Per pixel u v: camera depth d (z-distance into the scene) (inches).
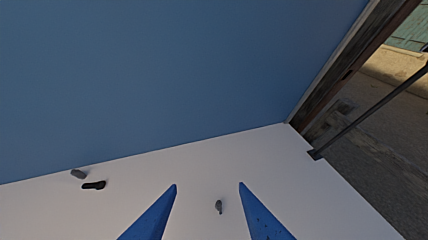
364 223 19.21
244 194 4.36
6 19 8.78
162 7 10.97
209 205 18.83
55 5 9.06
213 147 26.22
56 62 11.14
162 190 19.61
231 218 17.97
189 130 23.65
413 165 22.24
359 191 59.21
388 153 24.73
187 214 17.79
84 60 11.68
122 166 21.59
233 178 22.06
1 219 15.55
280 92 24.89
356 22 18.82
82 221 16.17
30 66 10.77
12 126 13.44
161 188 19.79
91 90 13.58
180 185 20.38
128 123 18.06
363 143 27.99
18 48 9.86
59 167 19.41
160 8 10.97
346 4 16.57
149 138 21.58
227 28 13.82
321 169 25.12
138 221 3.36
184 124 22.07
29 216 15.99
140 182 20.10
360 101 124.27
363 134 27.79
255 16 13.93
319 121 37.23
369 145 27.12
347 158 72.36
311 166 25.38
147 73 14.28
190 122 22.23
